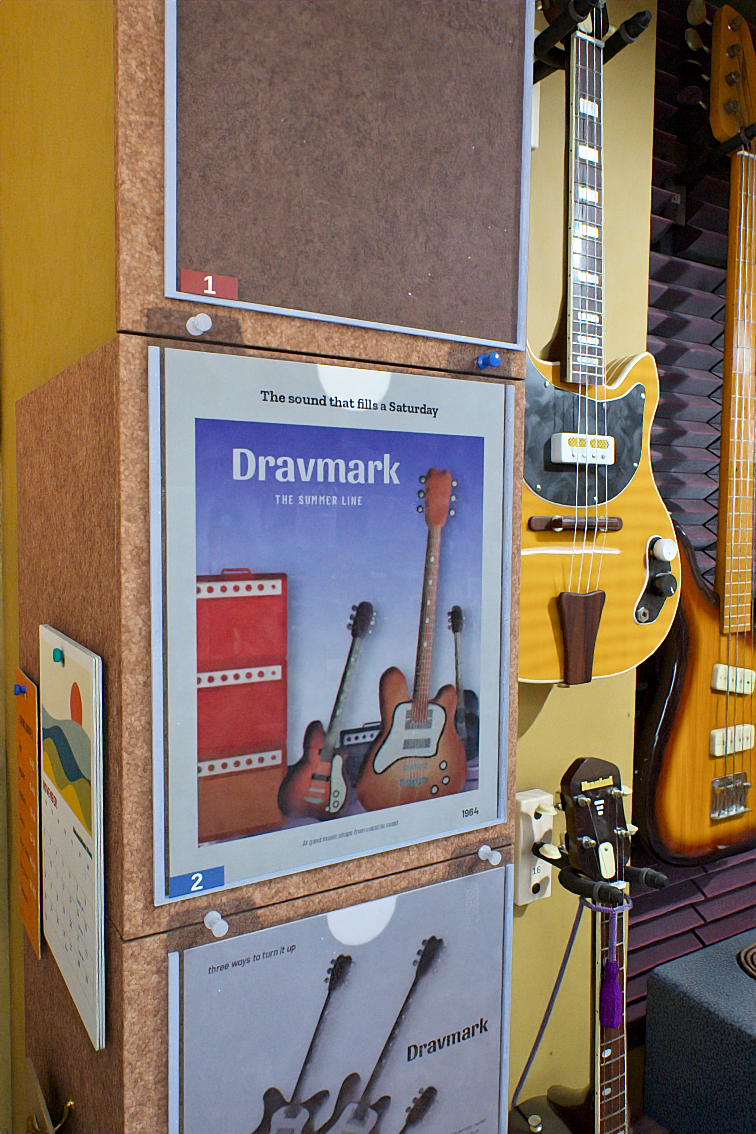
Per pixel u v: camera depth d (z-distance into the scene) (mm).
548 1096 918
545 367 792
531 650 793
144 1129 443
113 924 452
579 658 815
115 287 417
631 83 985
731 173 1152
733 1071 958
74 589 509
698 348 1266
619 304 996
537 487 786
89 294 502
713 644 1176
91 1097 503
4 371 786
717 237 1271
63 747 508
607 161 972
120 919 436
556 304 945
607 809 866
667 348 1233
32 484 621
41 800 620
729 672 1182
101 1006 453
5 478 796
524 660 789
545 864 950
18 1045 812
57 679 519
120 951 435
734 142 1122
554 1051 1015
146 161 413
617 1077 855
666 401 1232
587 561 828
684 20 1271
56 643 519
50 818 549
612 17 963
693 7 1172
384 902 510
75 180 525
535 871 942
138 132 411
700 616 1158
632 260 1003
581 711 1004
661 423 1252
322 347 469
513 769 562
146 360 419
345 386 475
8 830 834
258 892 469
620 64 974
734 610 1183
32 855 626
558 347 803
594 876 843
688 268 1247
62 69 549
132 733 427
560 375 801
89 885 458
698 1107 1000
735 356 1156
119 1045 441
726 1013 974
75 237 529
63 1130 579
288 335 458
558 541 807
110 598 437
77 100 516
